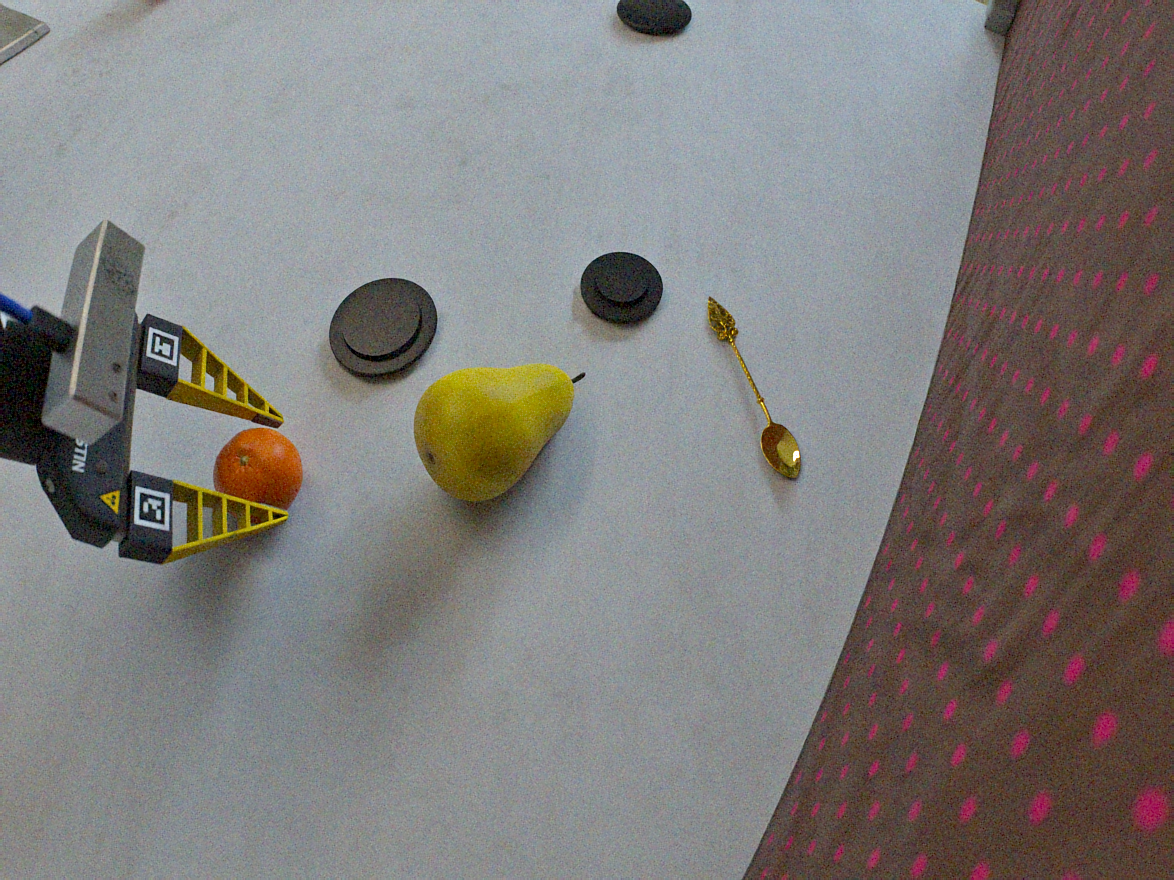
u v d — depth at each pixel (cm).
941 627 23.3
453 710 33.9
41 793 30.4
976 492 25.9
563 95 54.3
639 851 31.0
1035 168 34.5
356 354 42.1
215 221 48.3
